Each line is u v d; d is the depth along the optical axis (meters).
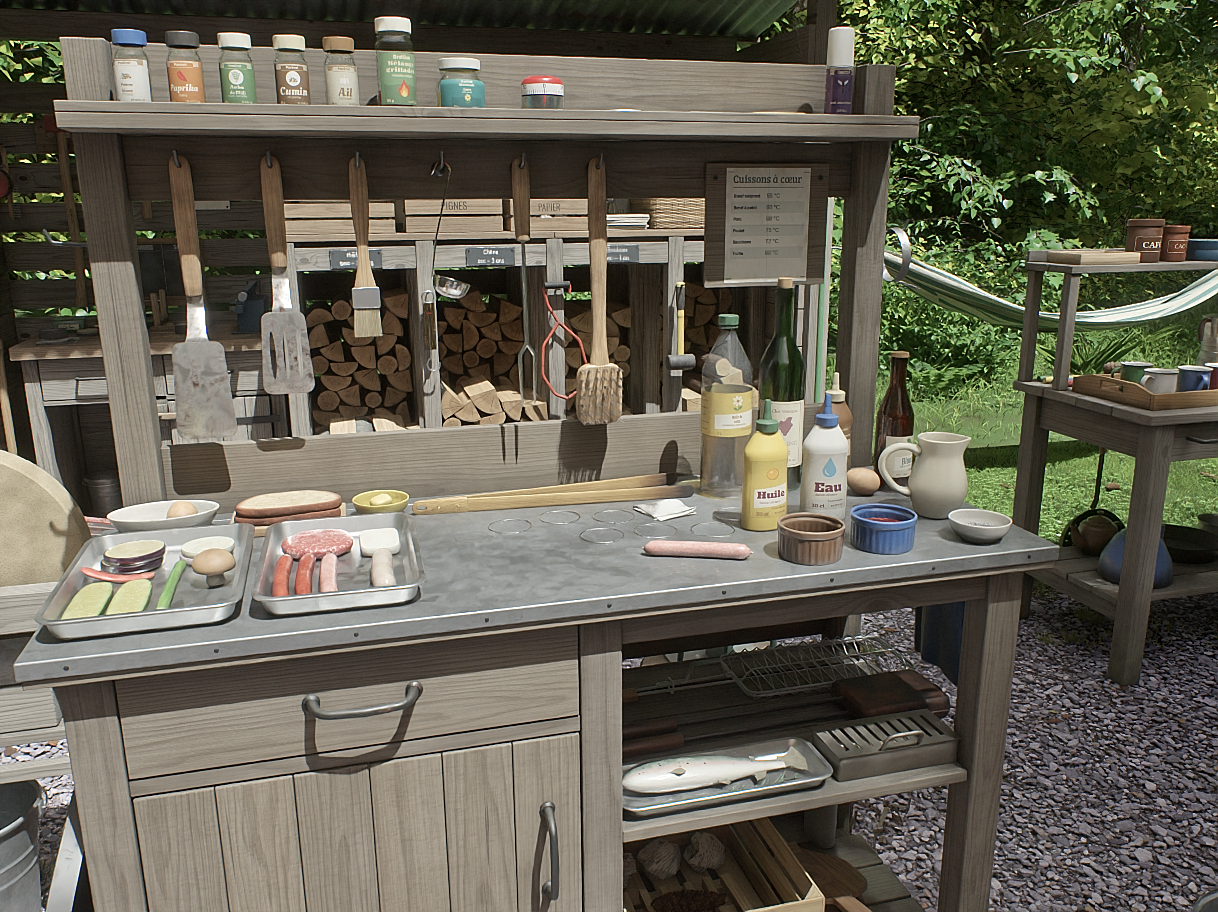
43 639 1.101
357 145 1.466
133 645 1.085
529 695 1.249
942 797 2.287
